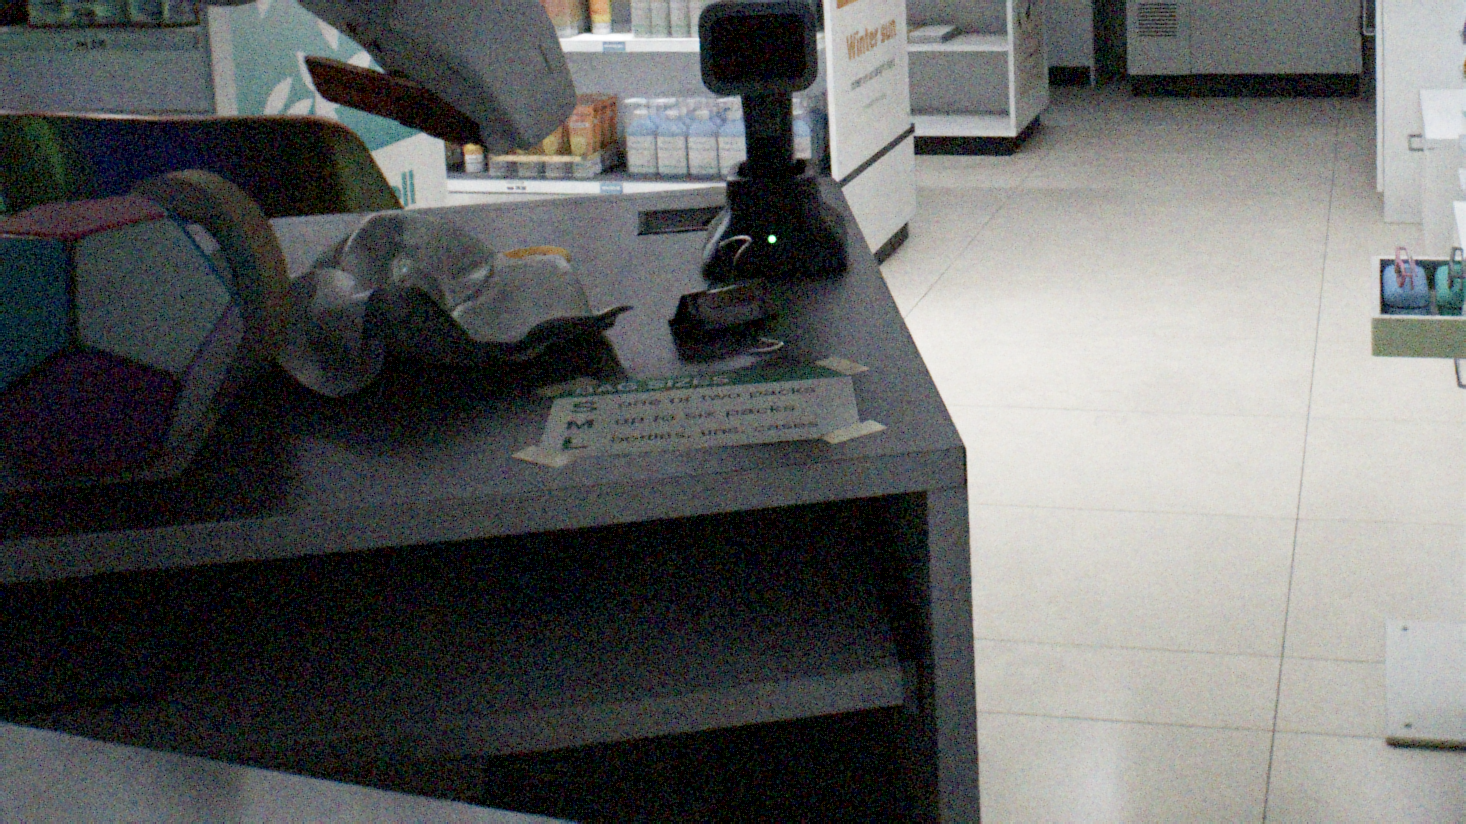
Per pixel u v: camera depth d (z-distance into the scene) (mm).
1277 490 3190
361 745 757
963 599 804
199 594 869
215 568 899
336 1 857
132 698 783
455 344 903
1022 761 2321
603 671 808
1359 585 2799
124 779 612
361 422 848
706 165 4413
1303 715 2411
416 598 887
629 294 1057
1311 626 2668
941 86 6503
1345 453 3354
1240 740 2353
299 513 739
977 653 2621
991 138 6169
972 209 5404
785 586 891
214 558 732
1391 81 5015
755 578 901
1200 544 2974
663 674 803
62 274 757
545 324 922
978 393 3759
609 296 1054
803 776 1008
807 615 859
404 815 589
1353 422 3515
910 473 791
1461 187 4319
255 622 863
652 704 782
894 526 927
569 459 792
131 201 827
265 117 1944
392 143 3103
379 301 888
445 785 748
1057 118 6831
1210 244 4907
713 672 804
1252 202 5377
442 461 795
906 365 912
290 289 873
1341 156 5985
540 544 944
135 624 839
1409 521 3035
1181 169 5866
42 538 717
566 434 825
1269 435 3461
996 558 2947
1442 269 2498
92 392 761
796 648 825
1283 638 2637
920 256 4879
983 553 2968
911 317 4317
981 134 6132
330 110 2916
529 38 835
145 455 789
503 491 758
